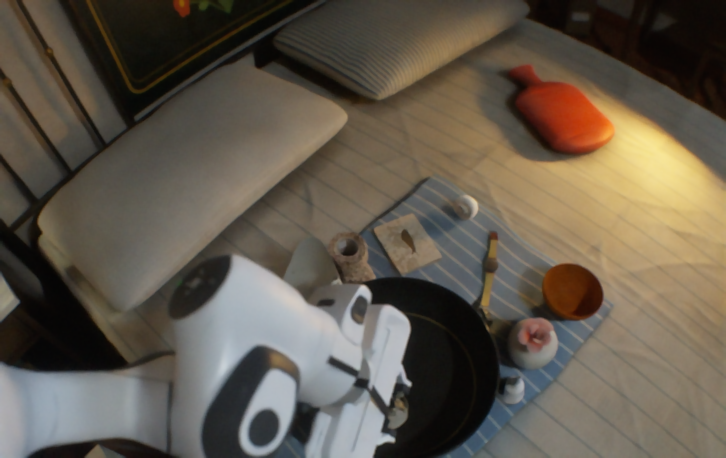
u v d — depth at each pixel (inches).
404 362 34.75
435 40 44.42
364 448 21.13
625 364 33.26
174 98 44.17
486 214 39.72
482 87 47.09
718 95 75.32
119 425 16.80
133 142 41.50
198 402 14.61
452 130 44.57
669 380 32.36
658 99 44.64
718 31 58.75
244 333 15.12
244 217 42.62
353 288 19.73
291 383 15.87
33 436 13.42
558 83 43.80
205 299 14.49
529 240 38.57
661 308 34.68
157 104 50.23
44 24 34.99
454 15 45.53
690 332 33.55
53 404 14.49
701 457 29.61
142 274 36.59
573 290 35.48
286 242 40.97
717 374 31.93
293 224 41.60
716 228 37.20
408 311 36.22
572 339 34.34
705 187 39.13
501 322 35.58
